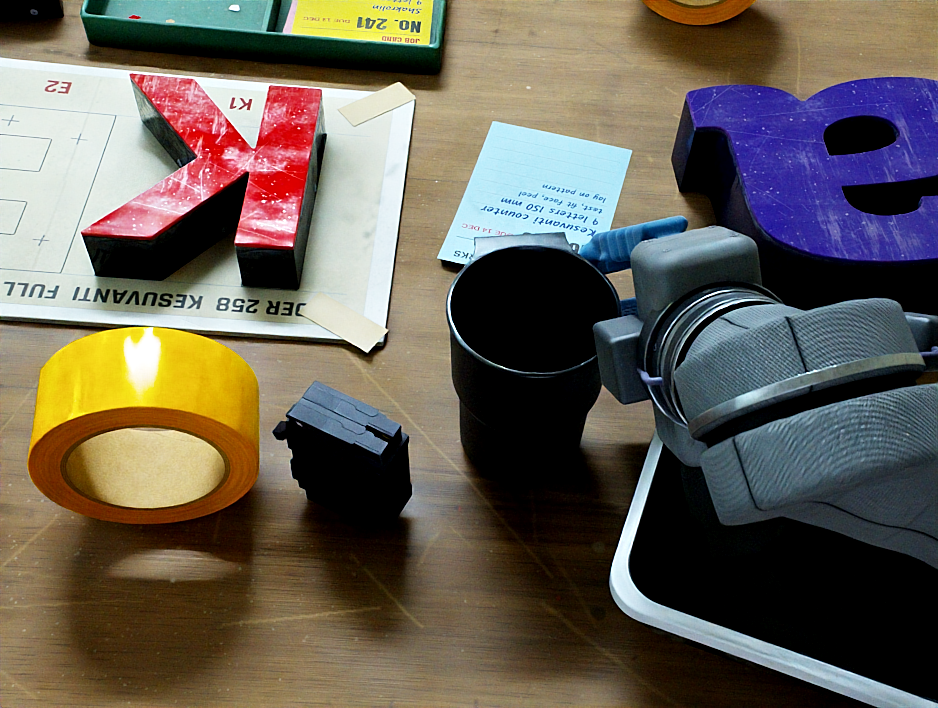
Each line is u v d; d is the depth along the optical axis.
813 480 0.386
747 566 0.586
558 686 0.610
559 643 0.624
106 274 0.755
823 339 0.393
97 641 0.616
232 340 0.737
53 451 0.590
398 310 0.758
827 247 0.724
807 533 0.598
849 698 0.590
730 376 0.404
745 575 0.583
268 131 0.788
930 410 0.398
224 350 0.616
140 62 0.891
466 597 0.638
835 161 0.771
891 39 0.945
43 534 0.651
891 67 0.925
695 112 0.795
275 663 0.612
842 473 0.384
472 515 0.669
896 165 0.770
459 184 0.831
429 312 0.758
